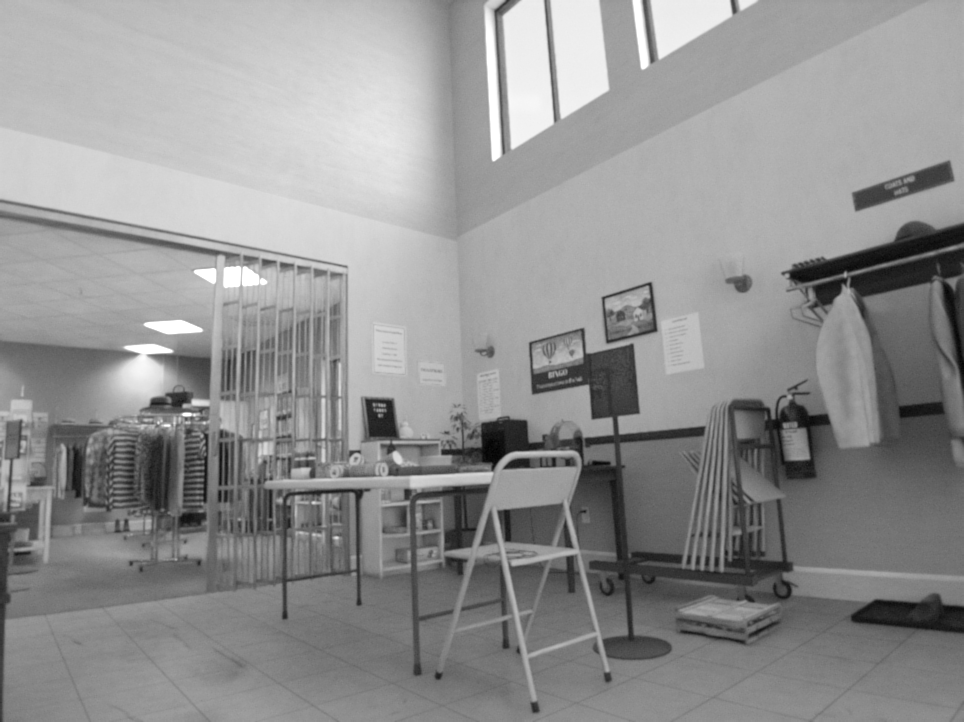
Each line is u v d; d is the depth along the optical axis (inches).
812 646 88.48
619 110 170.18
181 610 134.36
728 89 144.13
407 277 207.47
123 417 201.04
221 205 168.62
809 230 127.00
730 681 76.99
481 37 224.34
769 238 133.79
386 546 184.01
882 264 105.10
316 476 116.78
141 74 159.12
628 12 170.16
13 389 338.47
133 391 381.42
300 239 183.24
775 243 132.64
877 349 109.37
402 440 182.15
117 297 271.43
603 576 134.50
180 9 169.02
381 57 215.86
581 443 151.05
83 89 148.79
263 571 189.91
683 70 154.50
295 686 83.03
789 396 122.88
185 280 253.84
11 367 339.50
